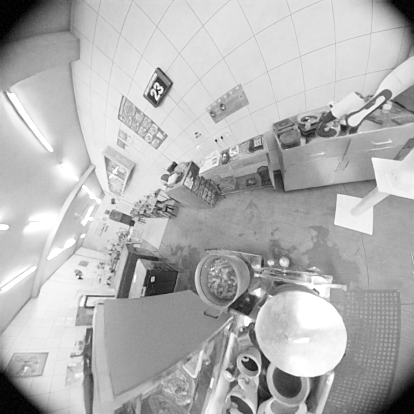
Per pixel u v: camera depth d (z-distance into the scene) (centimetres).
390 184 23.0
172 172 180.0
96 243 546.3
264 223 140.6
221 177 209.1
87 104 74.6
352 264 54.3
